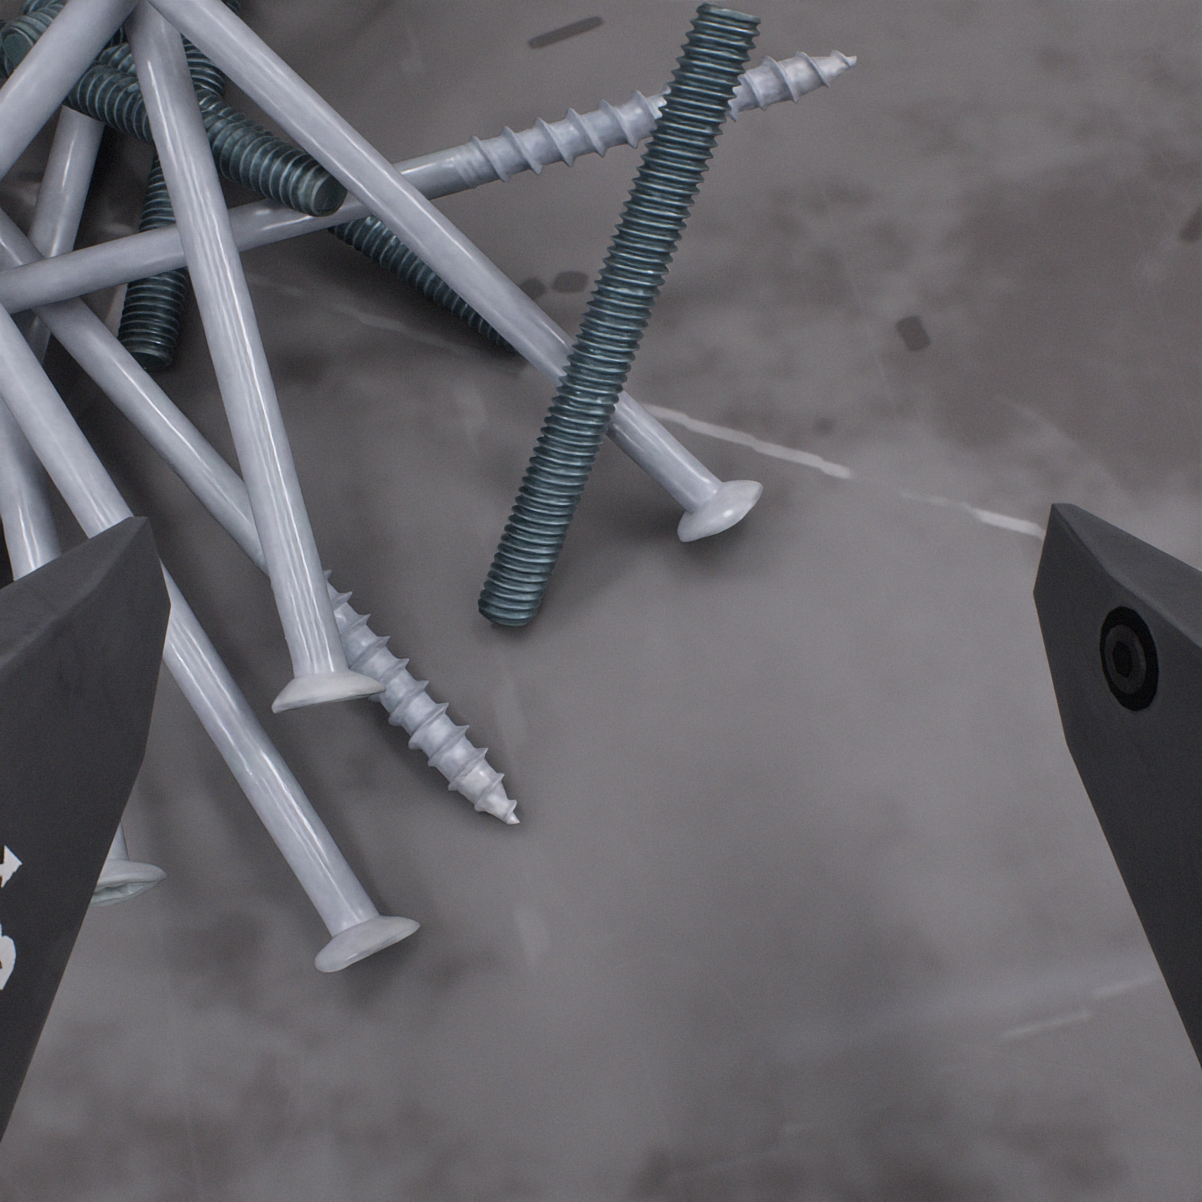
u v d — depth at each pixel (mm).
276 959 161
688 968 160
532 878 163
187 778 167
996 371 180
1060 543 122
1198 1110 155
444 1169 155
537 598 167
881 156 189
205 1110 157
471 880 163
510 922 162
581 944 161
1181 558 172
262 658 171
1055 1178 153
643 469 167
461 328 183
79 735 110
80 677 110
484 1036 159
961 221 186
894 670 169
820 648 170
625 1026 159
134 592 120
